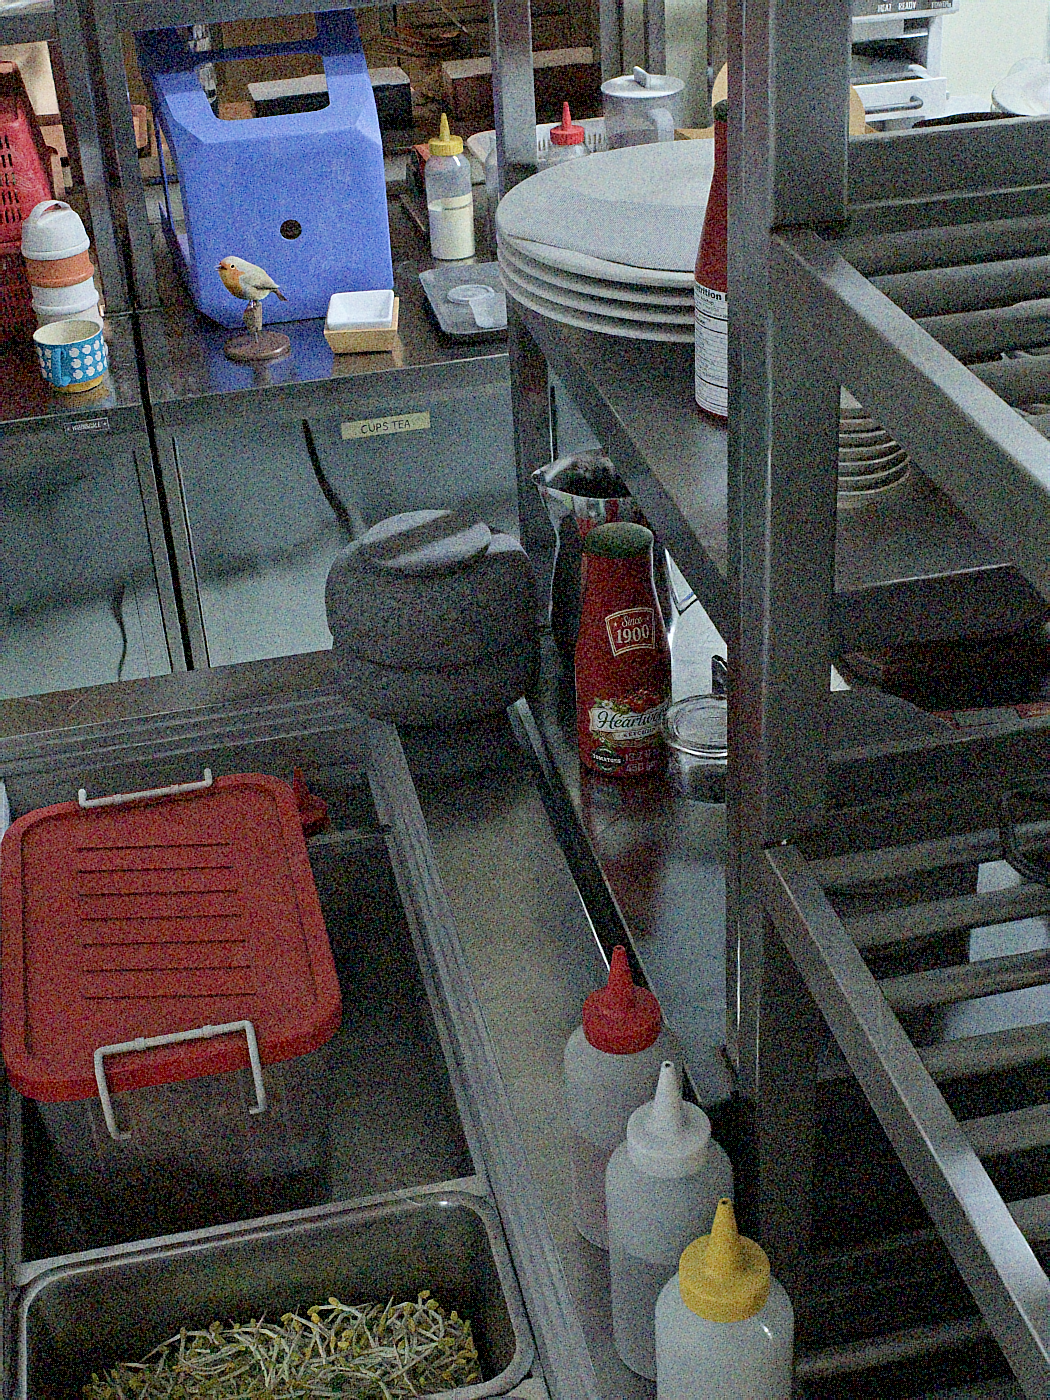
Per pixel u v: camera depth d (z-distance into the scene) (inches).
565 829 64.34
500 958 56.05
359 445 105.38
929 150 37.05
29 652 106.25
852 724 55.56
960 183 37.53
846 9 34.20
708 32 109.31
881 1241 53.34
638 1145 40.28
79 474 101.65
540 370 66.83
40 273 100.22
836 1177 53.06
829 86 34.86
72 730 68.21
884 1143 52.79
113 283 108.55
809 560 39.91
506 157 62.77
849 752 44.39
